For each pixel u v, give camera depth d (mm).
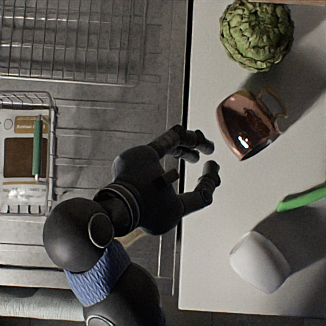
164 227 690
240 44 938
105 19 1056
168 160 1027
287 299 985
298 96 1013
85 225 576
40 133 876
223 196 1001
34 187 1014
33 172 871
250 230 995
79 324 1852
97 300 598
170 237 1016
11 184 1015
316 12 1025
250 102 929
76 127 1043
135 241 1024
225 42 955
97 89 1048
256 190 1001
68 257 578
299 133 1008
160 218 683
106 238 588
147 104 1042
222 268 991
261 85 1016
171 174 679
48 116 961
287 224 995
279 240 993
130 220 647
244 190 1001
